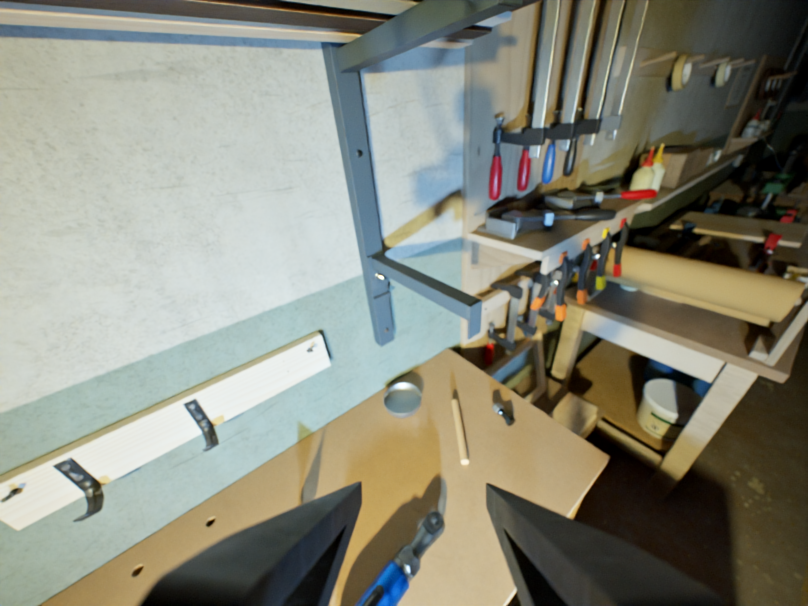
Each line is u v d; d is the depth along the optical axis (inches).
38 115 11.51
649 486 49.07
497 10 9.23
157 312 16.25
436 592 16.91
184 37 13.09
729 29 52.26
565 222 28.67
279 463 24.49
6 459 14.69
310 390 24.82
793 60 96.64
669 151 45.03
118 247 14.31
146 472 19.08
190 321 17.40
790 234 52.95
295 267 20.07
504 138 24.79
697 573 40.65
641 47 35.24
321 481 22.90
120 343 15.75
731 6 49.00
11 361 13.54
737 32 55.27
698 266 34.05
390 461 23.77
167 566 19.13
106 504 18.32
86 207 13.18
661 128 50.09
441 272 29.40
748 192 83.97
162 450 18.33
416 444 24.82
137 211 14.25
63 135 12.06
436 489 21.64
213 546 2.68
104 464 16.68
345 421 27.44
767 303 30.04
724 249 55.21
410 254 26.00
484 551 18.30
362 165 19.07
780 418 58.45
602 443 57.42
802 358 70.64
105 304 14.80
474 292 32.99
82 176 12.78
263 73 15.22
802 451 52.85
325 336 23.71
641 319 39.87
